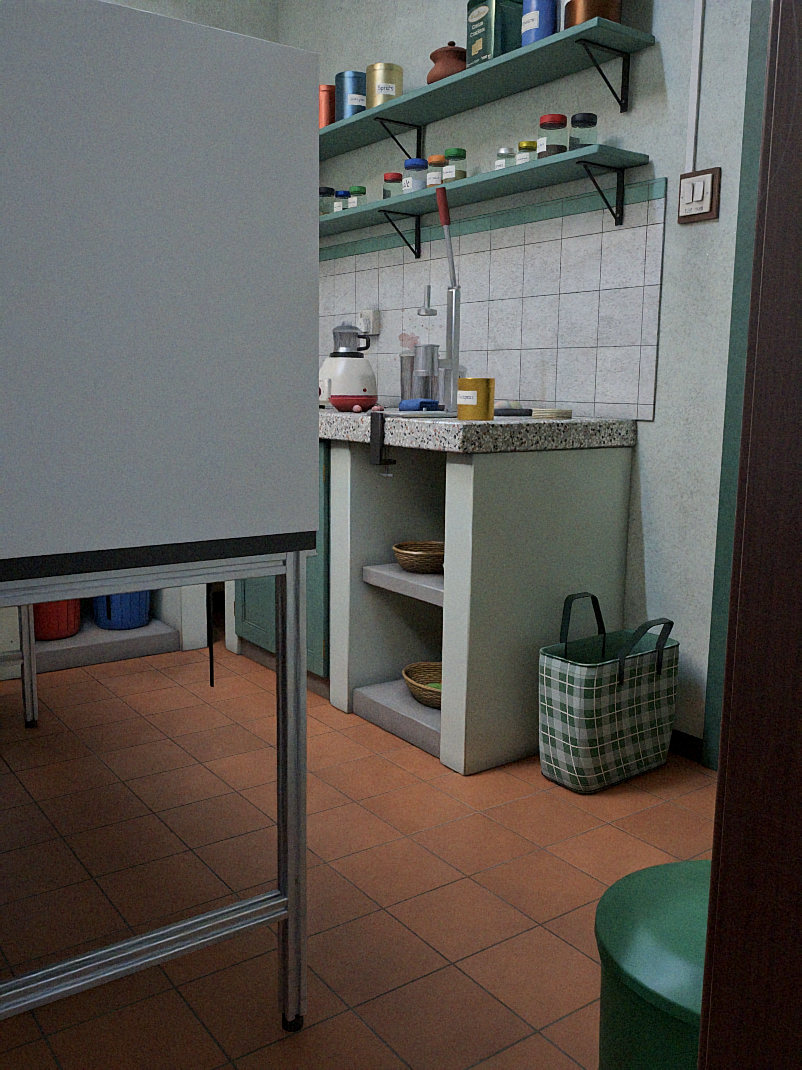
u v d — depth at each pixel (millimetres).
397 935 1634
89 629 3318
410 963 1556
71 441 1072
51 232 1030
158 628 3343
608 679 2166
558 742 2219
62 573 1092
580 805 2149
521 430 2240
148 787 2214
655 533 2458
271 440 1218
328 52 3523
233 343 1170
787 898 508
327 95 3290
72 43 1017
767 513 500
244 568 1246
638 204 2408
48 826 2015
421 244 3145
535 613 2364
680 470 2378
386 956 1574
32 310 1029
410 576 2548
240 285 1165
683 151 2297
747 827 525
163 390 1127
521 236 2760
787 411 486
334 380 3015
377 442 2382
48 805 2114
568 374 2651
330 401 2786
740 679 521
